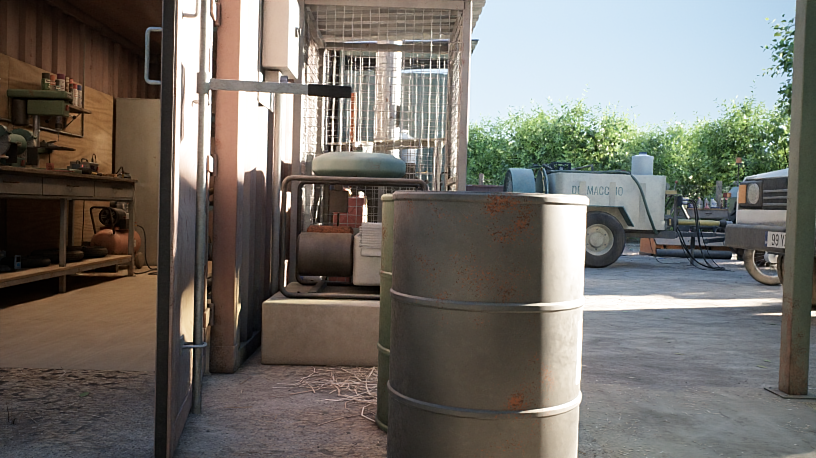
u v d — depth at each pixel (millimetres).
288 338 3216
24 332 3808
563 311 1685
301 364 3221
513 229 1619
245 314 3331
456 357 1642
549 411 1662
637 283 7459
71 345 3510
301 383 2903
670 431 2407
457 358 1642
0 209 5400
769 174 5560
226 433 2244
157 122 7782
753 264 7656
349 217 4327
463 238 1632
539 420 1656
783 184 5260
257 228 3597
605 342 4020
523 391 1637
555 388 1677
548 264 1650
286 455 2068
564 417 1705
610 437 2324
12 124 5557
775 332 4549
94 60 7279
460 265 1635
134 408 2487
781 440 2346
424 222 1685
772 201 5407
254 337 3483
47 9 6249
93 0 6506
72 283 6024
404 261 1745
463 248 1633
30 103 5528
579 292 1746
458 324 1639
